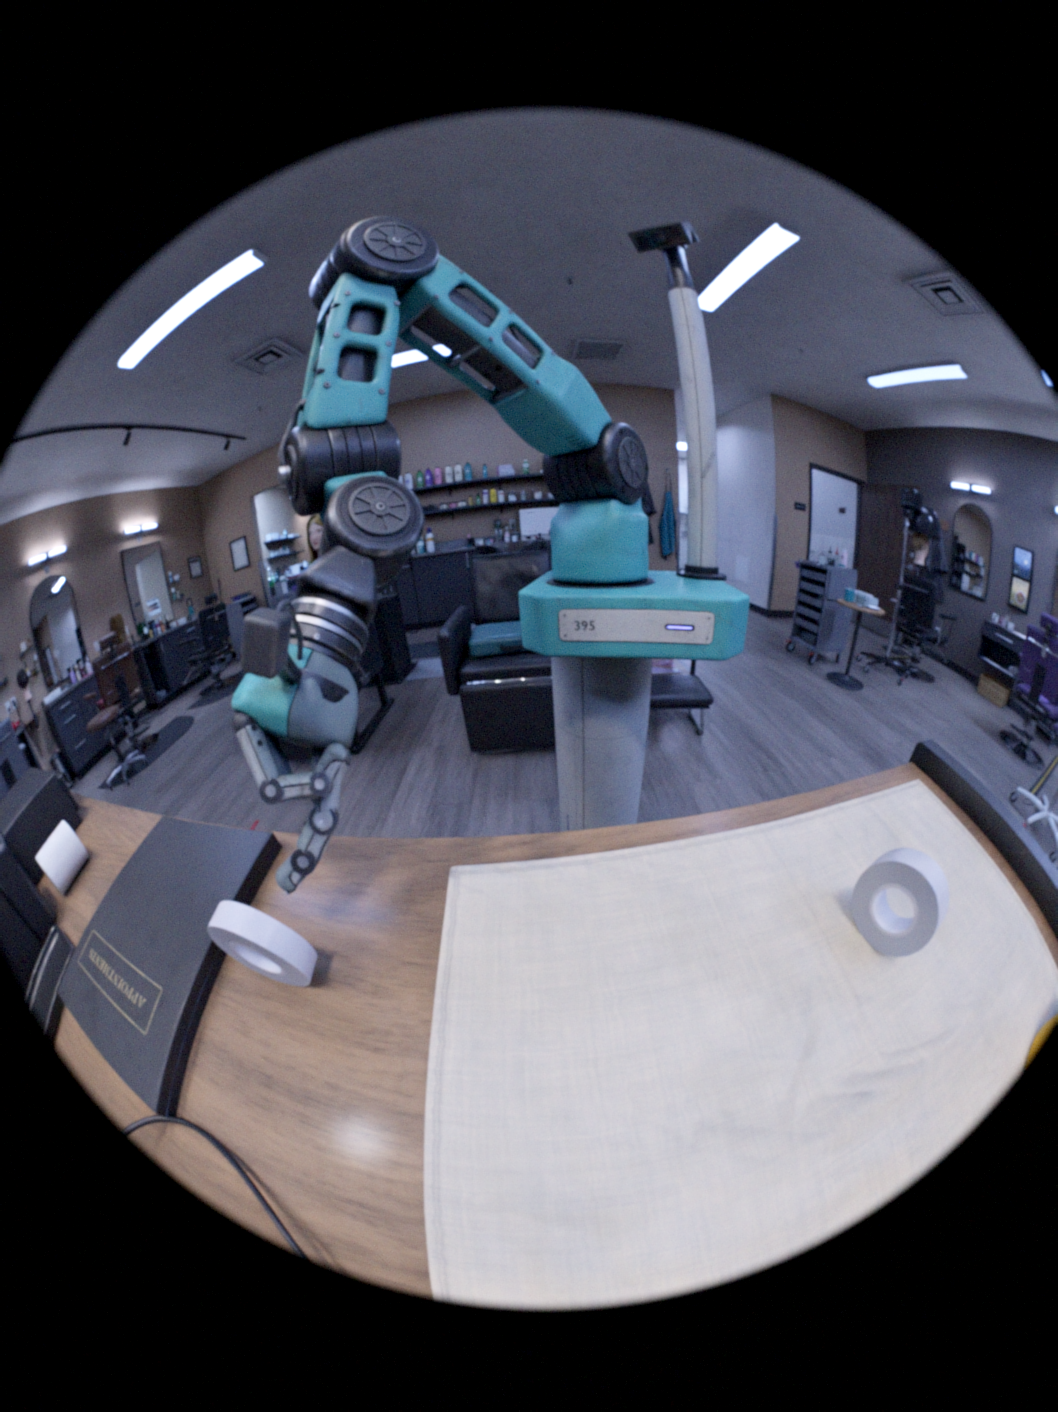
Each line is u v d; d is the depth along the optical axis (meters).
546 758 1.664
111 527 1.633
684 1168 0.060
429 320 0.194
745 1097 0.088
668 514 3.841
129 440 0.978
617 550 0.428
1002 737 1.184
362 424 0.192
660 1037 0.132
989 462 0.961
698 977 0.160
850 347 1.126
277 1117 0.064
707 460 0.437
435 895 0.229
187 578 3.226
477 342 0.229
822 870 0.206
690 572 0.534
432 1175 0.061
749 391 2.728
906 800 0.241
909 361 0.815
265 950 0.125
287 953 0.132
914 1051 0.057
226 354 0.935
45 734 0.979
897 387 1.281
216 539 3.470
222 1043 0.092
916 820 0.215
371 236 0.082
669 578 0.524
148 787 1.416
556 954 0.187
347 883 0.233
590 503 0.431
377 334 0.167
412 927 0.204
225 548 3.565
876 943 0.135
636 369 2.671
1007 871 0.113
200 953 0.132
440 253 0.818
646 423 3.353
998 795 0.841
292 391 1.955
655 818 1.271
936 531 1.522
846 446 2.803
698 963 0.169
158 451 1.511
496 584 1.925
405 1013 0.149
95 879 0.150
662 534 3.955
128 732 1.747
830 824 0.244
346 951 0.181
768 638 3.160
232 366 1.113
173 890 0.170
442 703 2.254
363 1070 0.112
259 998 0.133
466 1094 0.108
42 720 0.942
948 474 1.631
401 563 0.232
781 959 0.157
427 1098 0.103
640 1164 0.067
